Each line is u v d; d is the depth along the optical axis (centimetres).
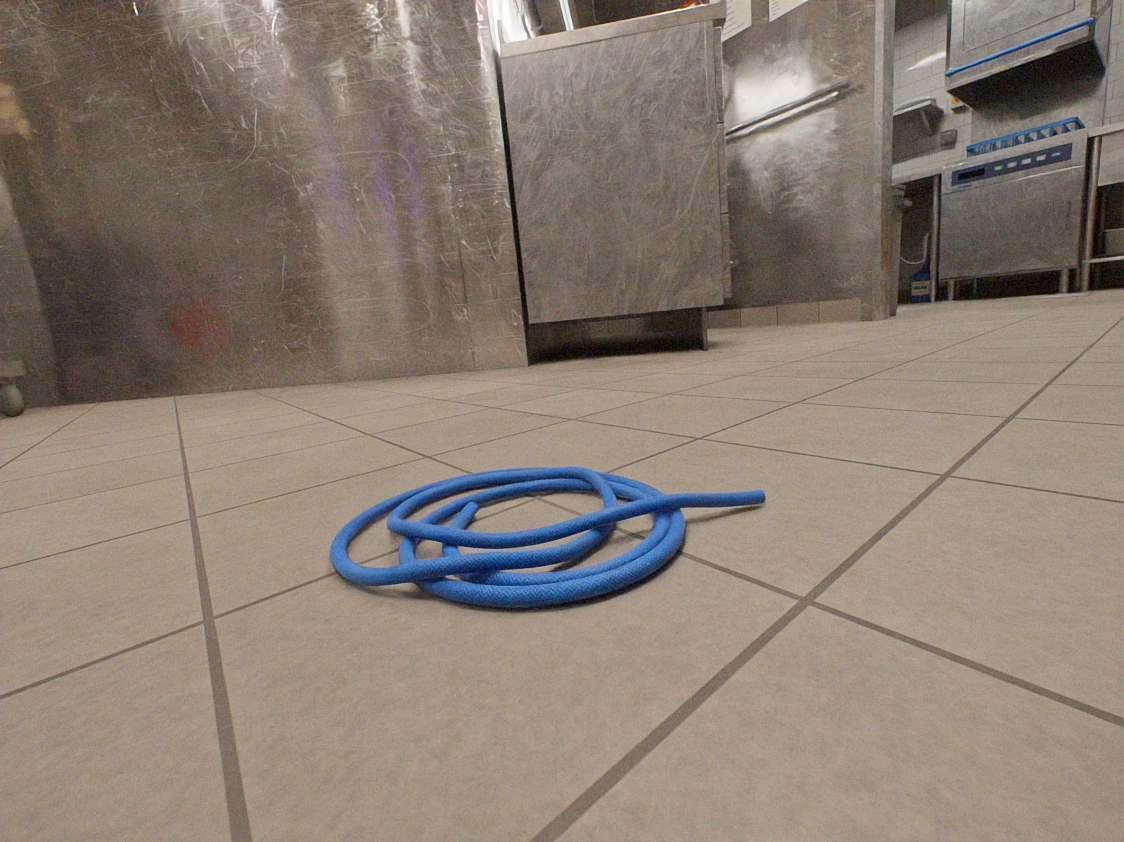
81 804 14.8
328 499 41.1
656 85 132.4
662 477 38.5
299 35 142.0
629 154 136.4
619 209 139.3
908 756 13.7
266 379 163.2
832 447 41.9
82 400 174.5
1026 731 14.1
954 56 306.1
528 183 141.5
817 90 210.0
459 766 14.7
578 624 21.0
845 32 198.6
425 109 140.8
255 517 38.4
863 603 20.6
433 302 150.6
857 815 12.3
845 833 11.9
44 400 176.7
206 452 66.1
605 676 17.8
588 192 139.7
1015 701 15.2
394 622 22.5
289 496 43.0
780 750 14.2
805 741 14.5
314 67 143.0
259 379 163.5
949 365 77.7
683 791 13.3
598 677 17.8
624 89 133.7
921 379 68.3
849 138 204.0
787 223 229.4
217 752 16.2
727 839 12.0
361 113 143.5
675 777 13.7
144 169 155.9
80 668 21.4
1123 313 134.1
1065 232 280.4
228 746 16.4
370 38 139.5
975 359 81.0
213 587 27.6
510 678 18.2
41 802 15.0
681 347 167.3
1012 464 34.2
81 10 149.5
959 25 302.0
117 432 93.7
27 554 35.5
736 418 55.8
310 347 158.9
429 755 15.2
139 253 161.3
